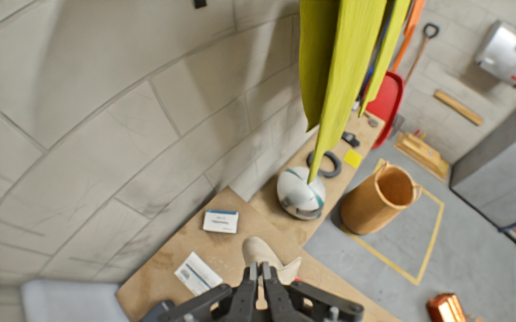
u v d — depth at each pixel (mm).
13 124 145
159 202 538
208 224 616
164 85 354
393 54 1575
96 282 436
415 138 1821
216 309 114
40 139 192
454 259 1217
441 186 1653
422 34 1238
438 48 1211
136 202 457
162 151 451
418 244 1346
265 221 653
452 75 1258
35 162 195
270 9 436
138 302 470
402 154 1899
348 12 174
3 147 140
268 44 524
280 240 615
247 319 77
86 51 195
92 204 336
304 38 236
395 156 1884
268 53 550
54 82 177
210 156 630
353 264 1311
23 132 163
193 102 447
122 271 531
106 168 334
